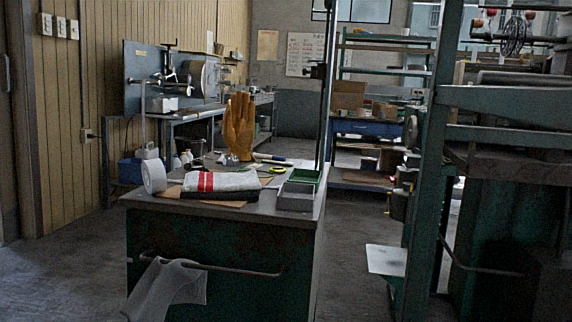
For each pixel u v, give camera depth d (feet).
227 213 2.775
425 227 3.015
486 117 3.535
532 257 4.801
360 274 7.373
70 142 8.662
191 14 14.548
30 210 7.800
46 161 8.000
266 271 2.855
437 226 4.481
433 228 4.492
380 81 22.688
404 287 3.198
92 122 9.363
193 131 13.693
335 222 10.032
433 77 2.852
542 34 21.315
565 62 3.992
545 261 4.676
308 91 23.421
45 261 7.067
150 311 2.661
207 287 2.954
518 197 5.593
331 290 6.737
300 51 23.011
